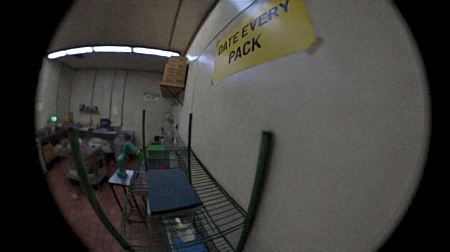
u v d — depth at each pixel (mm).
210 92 699
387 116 76
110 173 1663
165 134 1635
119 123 2951
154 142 2617
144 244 563
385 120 80
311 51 207
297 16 220
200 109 845
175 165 1578
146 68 3141
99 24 567
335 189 145
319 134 199
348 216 94
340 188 136
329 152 175
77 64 1161
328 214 135
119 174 883
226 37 579
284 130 275
